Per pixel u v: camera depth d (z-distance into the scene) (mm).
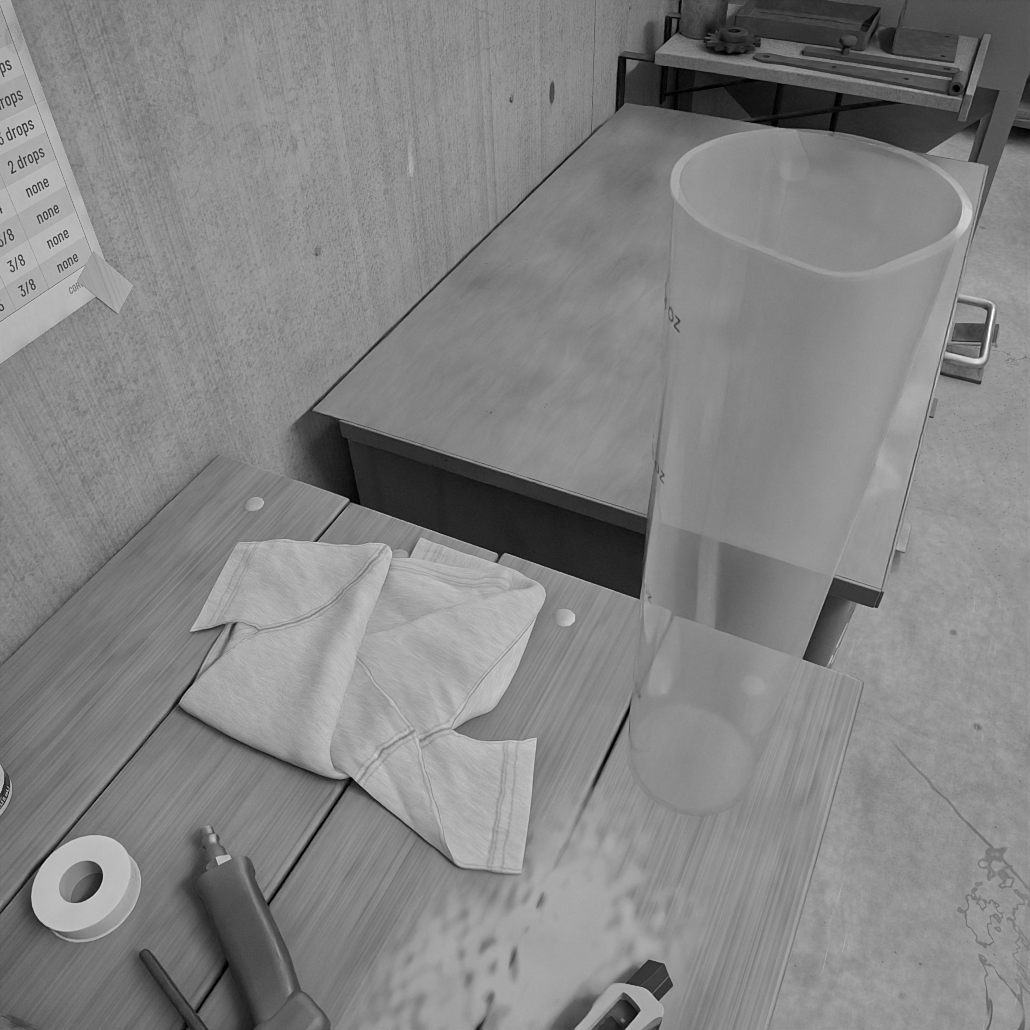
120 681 617
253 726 571
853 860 1422
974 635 1724
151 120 610
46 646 640
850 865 1416
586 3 1188
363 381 860
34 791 559
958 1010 1258
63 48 531
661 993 458
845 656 1699
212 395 757
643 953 483
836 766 559
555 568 849
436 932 494
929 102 1180
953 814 1469
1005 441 2118
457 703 583
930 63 1254
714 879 511
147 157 617
